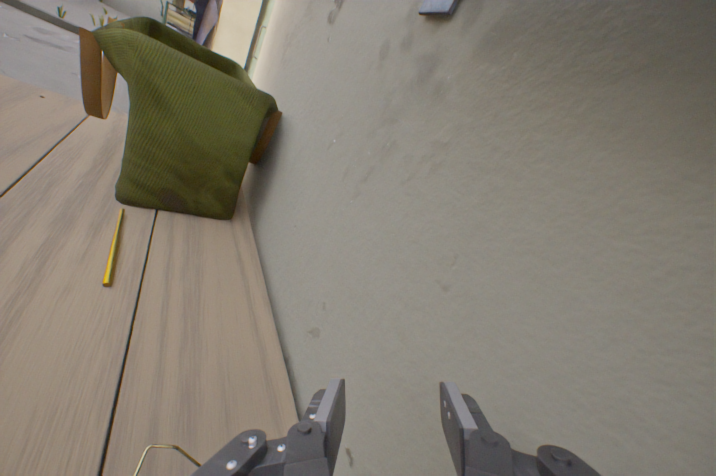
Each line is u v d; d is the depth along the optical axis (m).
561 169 0.134
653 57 0.114
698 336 0.093
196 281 0.347
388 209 0.231
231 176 0.443
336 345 0.259
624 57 0.121
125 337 0.255
